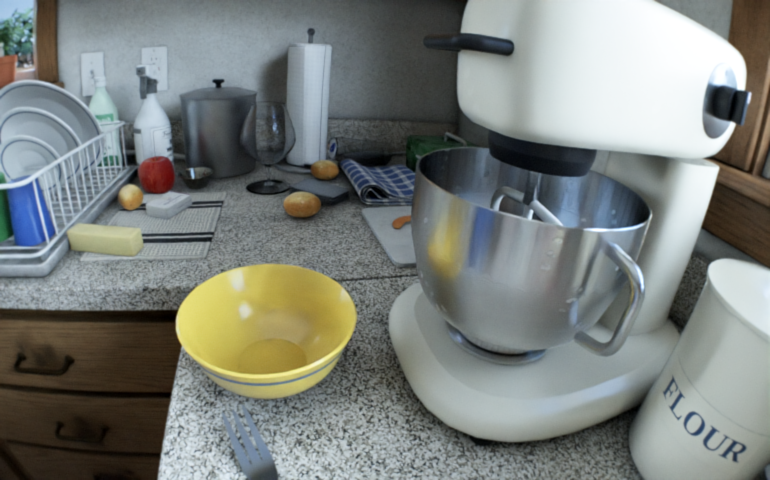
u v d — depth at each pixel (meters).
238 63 0.900
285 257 0.531
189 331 0.296
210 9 0.823
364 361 0.363
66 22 0.712
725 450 0.175
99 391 0.497
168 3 0.785
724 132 0.271
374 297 0.464
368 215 0.671
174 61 0.850
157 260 0.483
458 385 0.298
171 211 0.597
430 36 0.252
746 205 0.340
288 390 0.269
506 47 0.214
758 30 0.289
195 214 0.624
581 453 0.268
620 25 0.203
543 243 0.224
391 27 0.964
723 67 0.241
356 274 0.509
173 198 0.622
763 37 0.285
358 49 0.968
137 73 0.639
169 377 0.499
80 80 0.787
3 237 0.415
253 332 0.364
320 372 0.279
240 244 0.551
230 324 0.354
